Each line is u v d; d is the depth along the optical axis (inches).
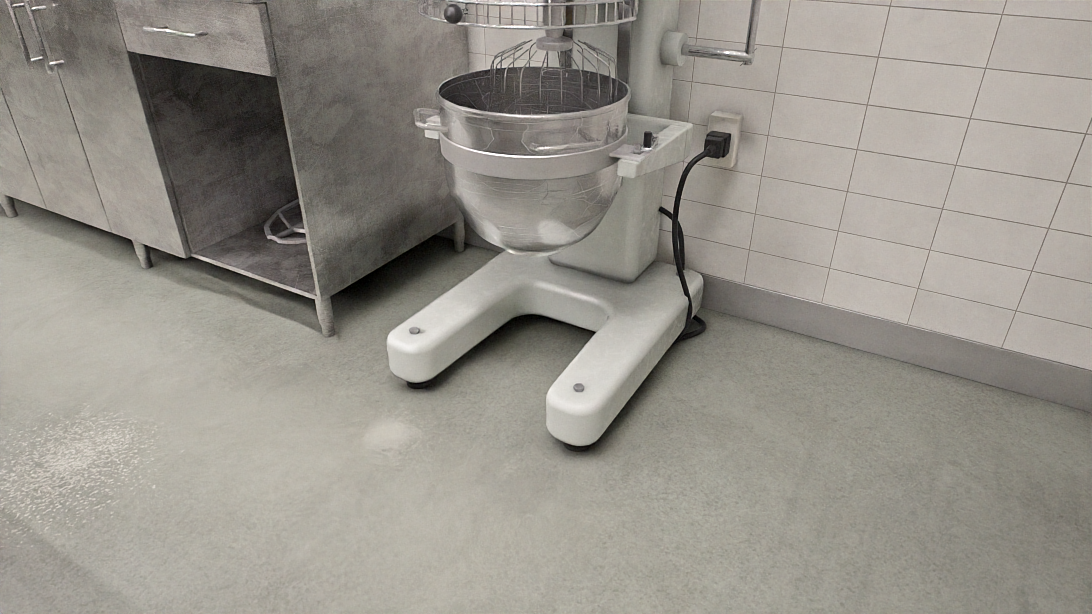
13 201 97.79
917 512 53.11
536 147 48.37
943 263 64.00
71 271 84.87
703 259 75.94
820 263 69.70
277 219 84.35
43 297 79.62
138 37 63.76
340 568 48.59
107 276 83.85
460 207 56.02
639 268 71.33
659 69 62.36
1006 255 61.15
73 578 47.81
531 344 72.01
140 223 77.81
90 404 63.55
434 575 48.14
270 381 66.55
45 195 86.01
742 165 69.27
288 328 74.37
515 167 50.54
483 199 52.93
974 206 60.72
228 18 56.99
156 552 49.68
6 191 90.85
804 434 60.52
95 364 68.75
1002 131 57.31
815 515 52.82
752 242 72.29
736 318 76.43
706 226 74.06
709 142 65.66
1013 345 64.11
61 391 65.13
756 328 74.75
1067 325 61.19
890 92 60.08
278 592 46.94
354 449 58.70
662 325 65.21
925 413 62.96
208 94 73.41
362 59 65.46
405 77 71.06
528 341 72.47
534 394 65.04
